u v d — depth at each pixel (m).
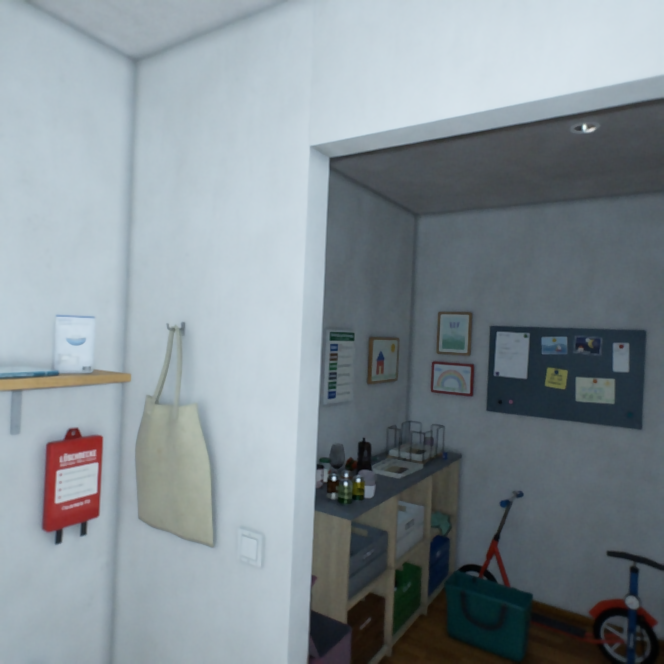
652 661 2.611
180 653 1.561
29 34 1.453
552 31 1.013
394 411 3.580
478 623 2.768
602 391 3.062
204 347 1.532
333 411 2.900
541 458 3.254
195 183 1.567
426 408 3.685
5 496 1.447
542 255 3.275
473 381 3.502
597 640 2.727
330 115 1.299
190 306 1.569
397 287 3.542
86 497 1.611
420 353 3.719
